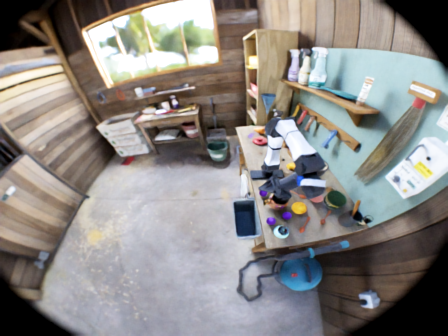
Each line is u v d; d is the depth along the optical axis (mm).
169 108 2123
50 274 805
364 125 469
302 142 411
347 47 401
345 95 448
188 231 1350
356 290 350
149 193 1834
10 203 740
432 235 142
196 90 2052
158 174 2128
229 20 1219
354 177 563
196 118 1970
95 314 550
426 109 184
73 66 1506
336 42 444
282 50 812
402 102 264
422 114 203
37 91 1108
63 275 841
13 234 651
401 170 261
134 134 2209
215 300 765
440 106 134
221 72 1823
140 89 1906
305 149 394
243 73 1822
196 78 1895
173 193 1796
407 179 239
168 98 2149
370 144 453
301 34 664
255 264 996
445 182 141
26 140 1059
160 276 966
